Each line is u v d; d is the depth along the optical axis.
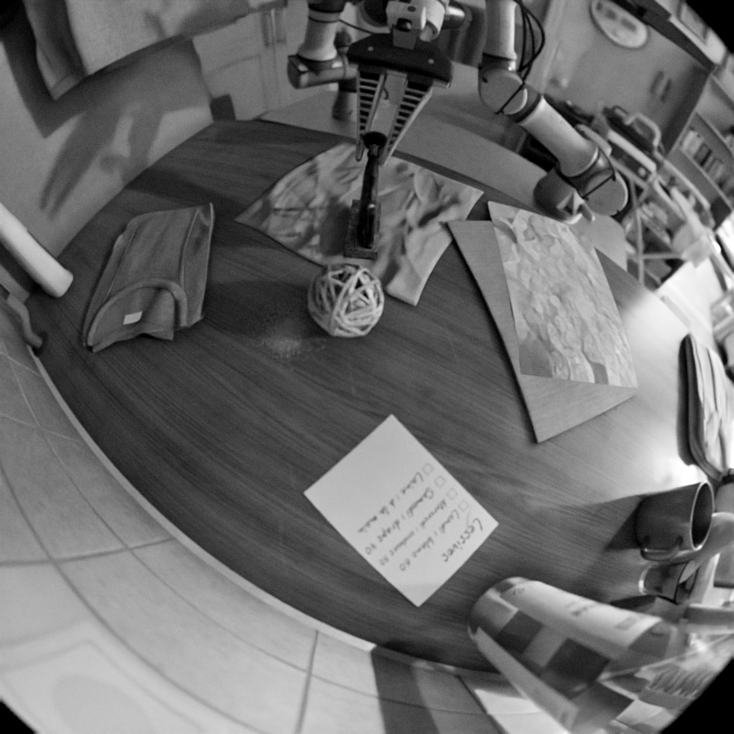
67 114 0.221
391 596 0.201
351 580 0.208
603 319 0.312
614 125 0.587
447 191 0.399
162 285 0.305
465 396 0.275
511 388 0.278
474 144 0.613
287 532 0.224
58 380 0.268
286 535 0.223
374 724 0.077
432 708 0.101
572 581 0.192
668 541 0.145
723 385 0.247
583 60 0.805
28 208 0.255
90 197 0.370
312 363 0.286
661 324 0.324
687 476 0.220
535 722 0.065
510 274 0.333
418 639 0.182
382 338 0.298
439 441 0.258
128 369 0.278
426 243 0.349
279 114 0.661
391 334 0.300
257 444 0.254
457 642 0.177
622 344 0.300
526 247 0.356
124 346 0.289
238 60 0.609
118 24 0.117
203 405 0.266
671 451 0.239
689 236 0.580
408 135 0.607
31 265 0.248
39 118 0.175
